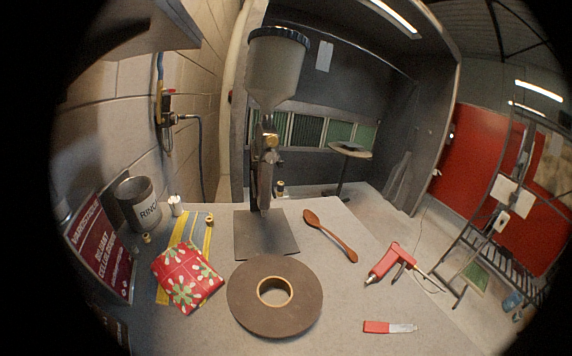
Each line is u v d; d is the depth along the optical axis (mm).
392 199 2288
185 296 127
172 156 564
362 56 1865
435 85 1550
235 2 947
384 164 2507
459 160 1706
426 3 1918
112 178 168
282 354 107
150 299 94
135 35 53
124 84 167
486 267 933
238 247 275
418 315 165
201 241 256
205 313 131
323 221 419
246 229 327
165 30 88
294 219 405
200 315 123
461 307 600
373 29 1463
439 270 1079
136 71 199
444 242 1486
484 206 1286
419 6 658
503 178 629
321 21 1451
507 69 1781
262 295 197
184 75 553
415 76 1813
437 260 1213
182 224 274
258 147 241
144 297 90
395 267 287
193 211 324
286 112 1859
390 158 2389
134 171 270
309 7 1226
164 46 134
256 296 166
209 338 95
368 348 120
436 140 1648
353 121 2300
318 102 1938
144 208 201
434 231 1706
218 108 1677
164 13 56
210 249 250
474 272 905
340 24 1543
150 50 127
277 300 195
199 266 185
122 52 79
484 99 2957
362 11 1129
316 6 1191
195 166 945
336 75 1864
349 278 259
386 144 2461
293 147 2081
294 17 1324
